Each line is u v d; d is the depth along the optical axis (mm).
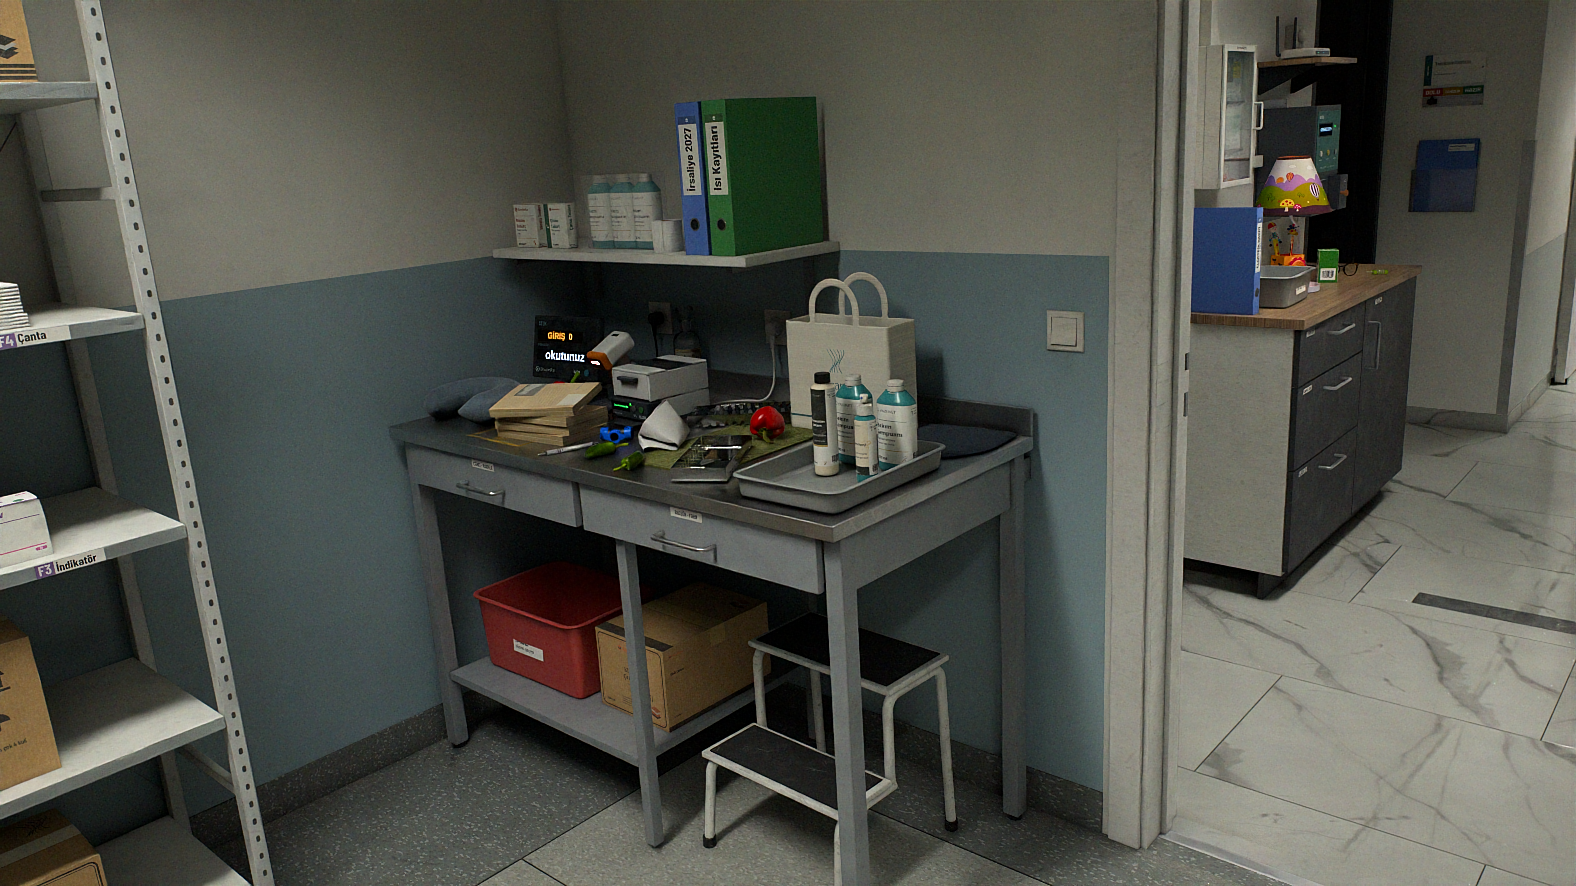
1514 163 4992
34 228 2223
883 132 2456
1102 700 2415
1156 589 2297
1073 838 2480
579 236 3208
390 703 2940
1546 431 5223
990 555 2521
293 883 2491
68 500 2249
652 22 2833
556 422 2512
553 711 2720
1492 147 5032
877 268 2547
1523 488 4492
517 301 3080
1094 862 2396
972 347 2429
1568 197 5770
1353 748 2759
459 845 2592
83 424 2310
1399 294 4137
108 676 2347
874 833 2541
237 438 2565
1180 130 2108
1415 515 4273
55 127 2228
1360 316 3801
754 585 3055
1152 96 2042
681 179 2452
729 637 2693
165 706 2199
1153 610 2298
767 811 2649
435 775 2892
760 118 2401
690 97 2806
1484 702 2931
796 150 2495
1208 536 3695
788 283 2731
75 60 2240
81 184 2274
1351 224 5393
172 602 2503
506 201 3017
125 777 2474
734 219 2383
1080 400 2289
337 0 2614
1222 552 3676
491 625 2931
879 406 2136
